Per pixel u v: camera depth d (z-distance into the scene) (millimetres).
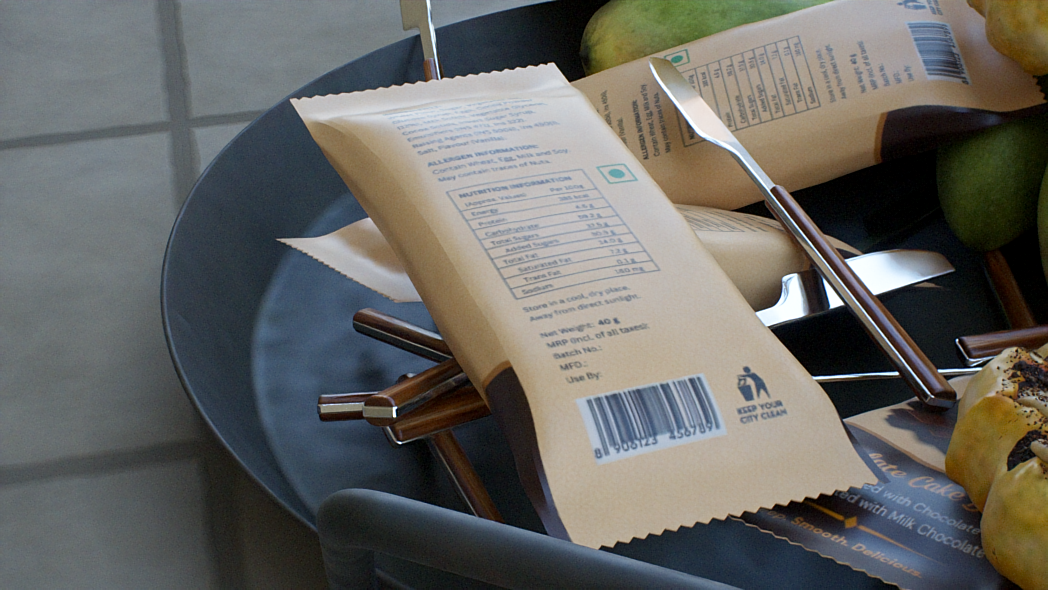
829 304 488
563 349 392
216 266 540
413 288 452
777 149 550
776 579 447
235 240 557
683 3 615
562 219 428
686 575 293
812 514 389
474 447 493
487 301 404
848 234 595
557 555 297
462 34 662
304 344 537
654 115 573
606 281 411
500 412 391
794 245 503
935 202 609
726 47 585
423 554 304
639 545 458
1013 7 514
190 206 544
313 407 509
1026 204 554
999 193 550
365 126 462
